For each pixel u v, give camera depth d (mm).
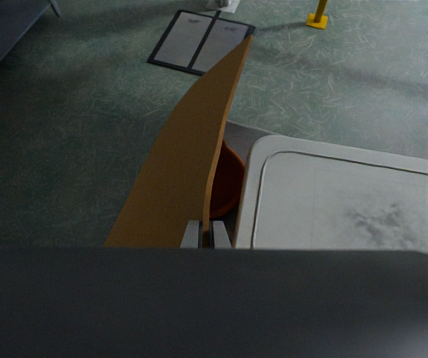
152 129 1214
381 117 1221
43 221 1052
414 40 1414
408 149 1153
